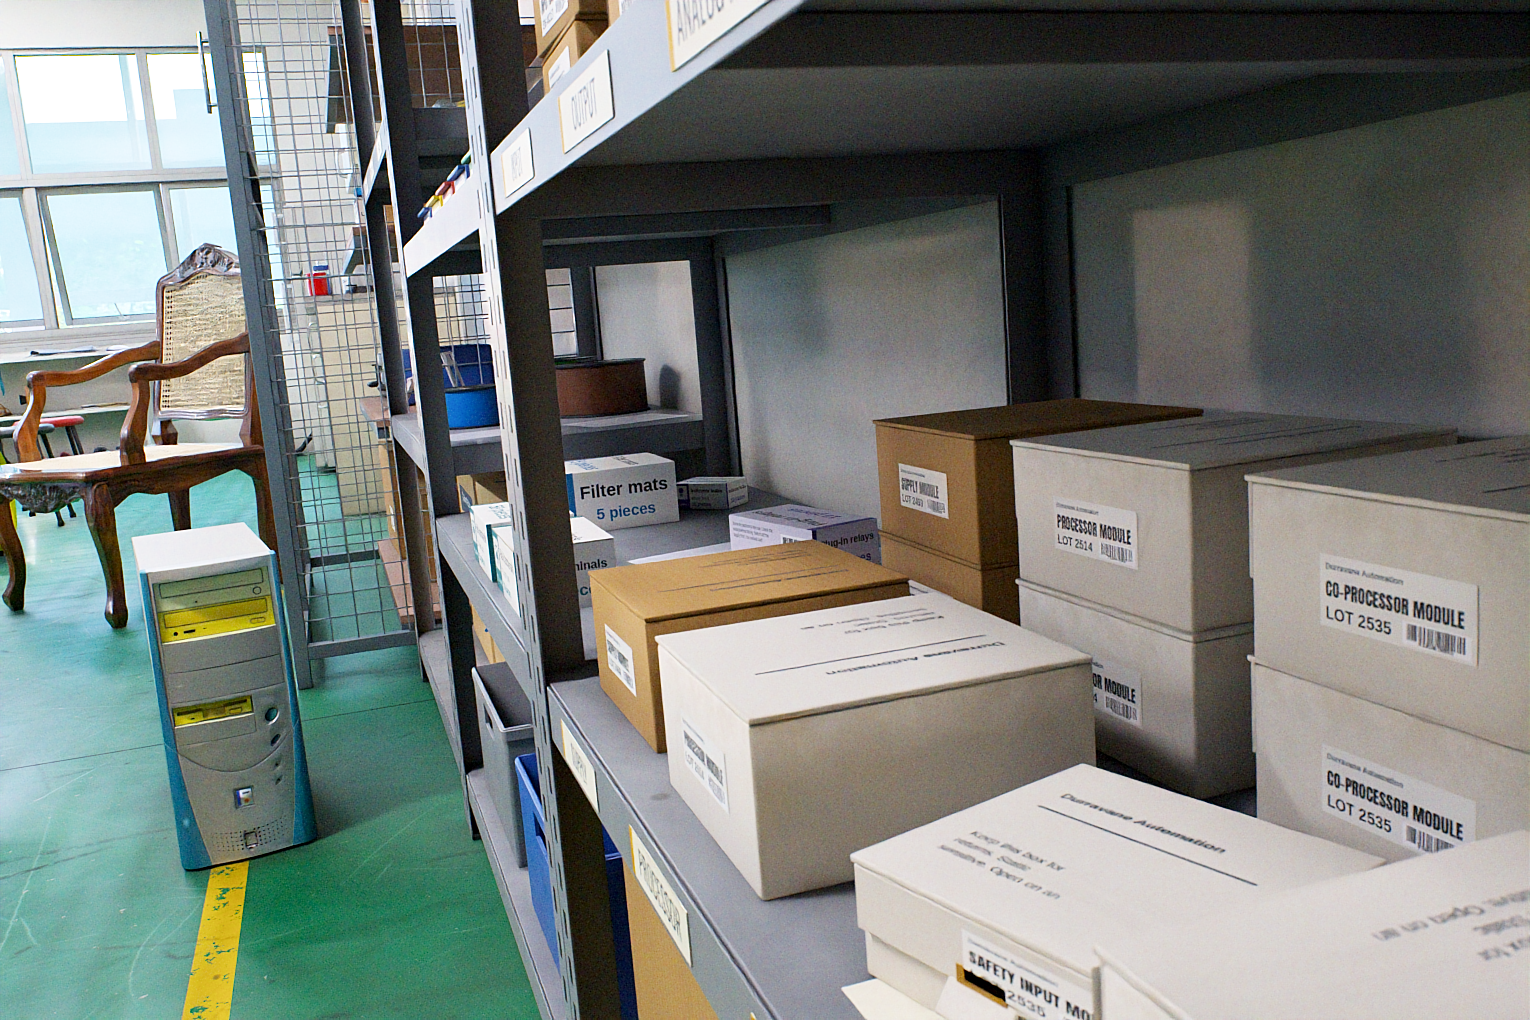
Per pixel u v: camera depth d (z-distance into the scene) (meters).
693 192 0.931
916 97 0.701
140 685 2.819
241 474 7.315
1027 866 0.452
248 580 1.789
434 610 2.792
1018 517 0.749
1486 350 0.659
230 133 2.508
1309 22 0.544
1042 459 0.716
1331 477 0.530
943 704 0.565
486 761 1.701
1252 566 0.561
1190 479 0.599
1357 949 0.289
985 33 0.495
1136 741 0.659
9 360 7.434
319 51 8.138
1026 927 0.409
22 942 1.609
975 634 0.640
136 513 5.893
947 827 0.490
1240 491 0.610
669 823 0.642
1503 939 0.288
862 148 0.920
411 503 2.648
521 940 1.330
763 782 0.542
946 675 0.576
